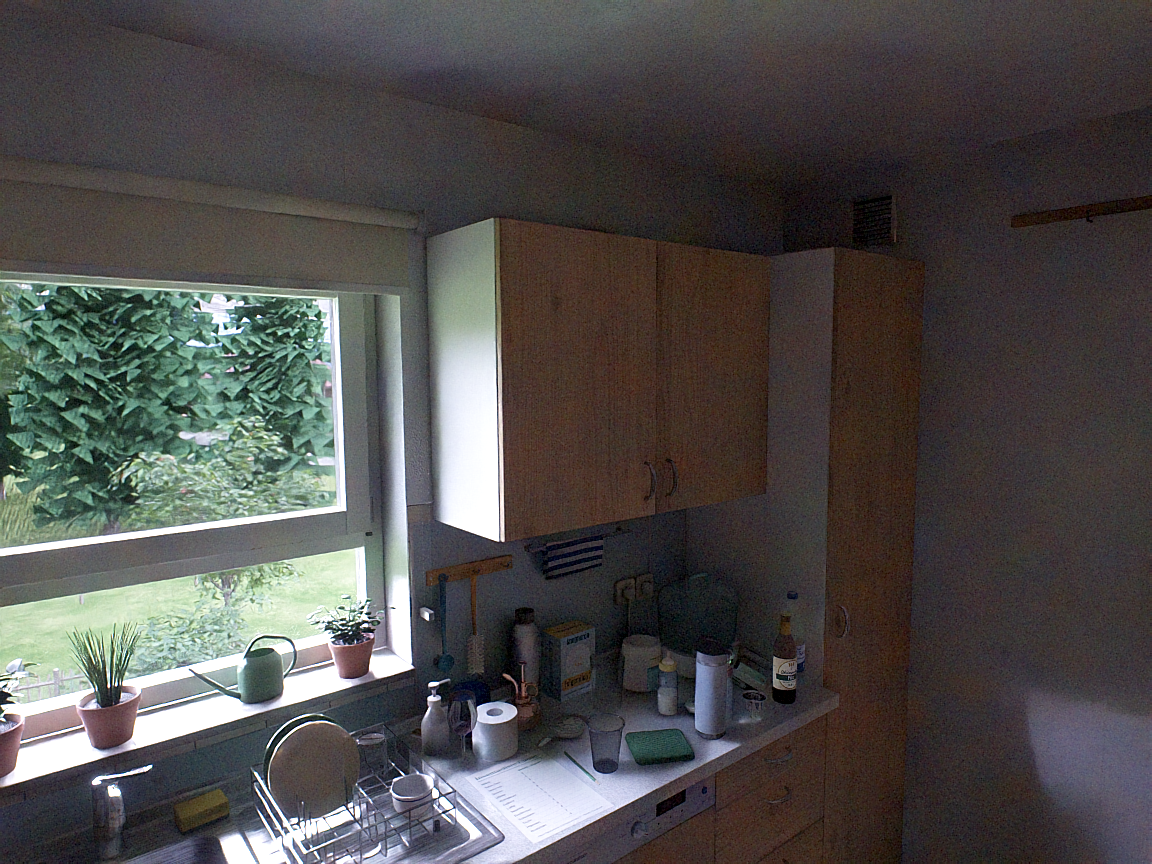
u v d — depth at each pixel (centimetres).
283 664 185.4
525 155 202.7
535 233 164.6
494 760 175.8
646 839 168.6
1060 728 214.8
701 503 207.2
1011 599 223.1
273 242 160.6
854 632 221.2
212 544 170.9
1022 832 225.1
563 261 170.1
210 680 163.6
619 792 162.5
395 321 185.1
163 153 148.0
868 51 154.7
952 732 240.1
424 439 189.5
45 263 135.2
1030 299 213.6
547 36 146.7
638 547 240.4
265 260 159.8
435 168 185.9
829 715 215.6
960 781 239.1
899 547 235.1
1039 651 217.9
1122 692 202.1
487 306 164.1
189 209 149.8
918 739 249.5
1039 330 212.2
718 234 255.5
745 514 233.4
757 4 134.2
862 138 214.1
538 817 153.6
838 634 215.4
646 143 217.6
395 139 178.7
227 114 154.9
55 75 136.1
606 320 179.8
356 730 182.5
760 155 230.8
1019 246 214.9
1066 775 214.4
